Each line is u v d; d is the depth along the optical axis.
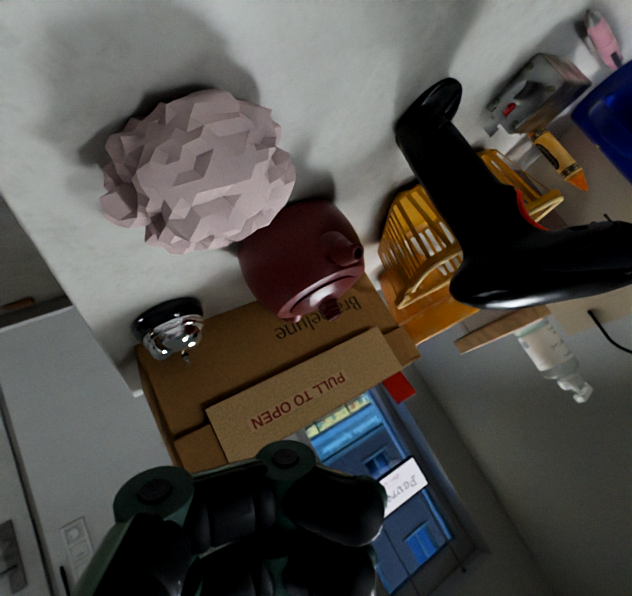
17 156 0.141
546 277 0.195
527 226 0.213
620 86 0.352
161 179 0.135
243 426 0.365
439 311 0.575
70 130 0.142
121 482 1.675
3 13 0.104
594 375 1.423
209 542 0.067
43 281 1.751
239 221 0.154
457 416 2.161
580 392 0.684
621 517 1.537
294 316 0.318
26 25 0.109
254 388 0.384
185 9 0.125
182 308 0.322
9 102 0.124
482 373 1.890
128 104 0.144
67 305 1.915
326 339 0.443
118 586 0.051
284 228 0.261
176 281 0.296
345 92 0.198
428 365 2.224
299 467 0.074
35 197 0.161
